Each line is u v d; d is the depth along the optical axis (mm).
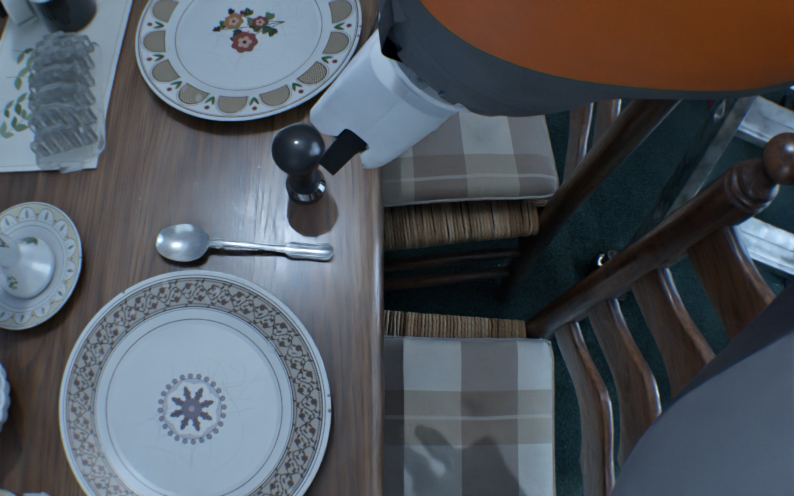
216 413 589
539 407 846
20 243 601
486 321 942
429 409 834
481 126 983
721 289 497
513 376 857
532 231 999
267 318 610
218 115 672
